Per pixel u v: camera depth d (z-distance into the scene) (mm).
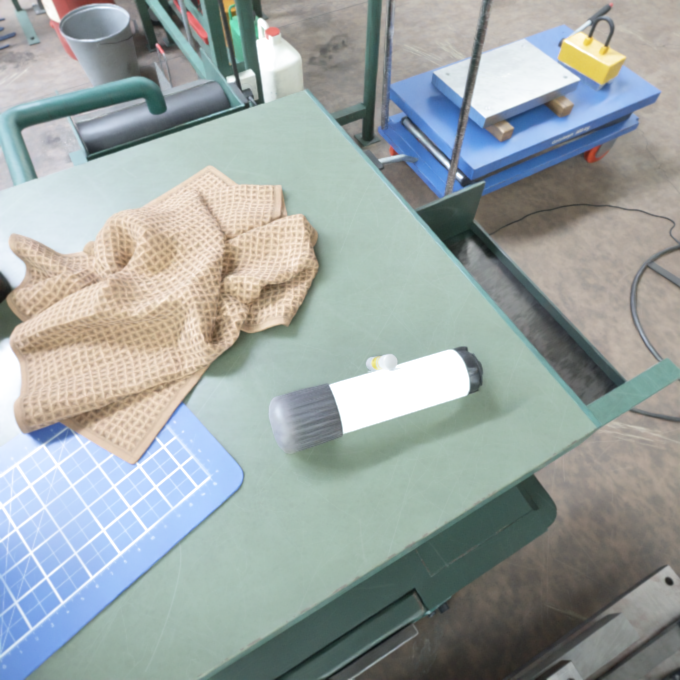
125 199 623
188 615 395
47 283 521
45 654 379
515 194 1964
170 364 492
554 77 1712
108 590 401
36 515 430
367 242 590
